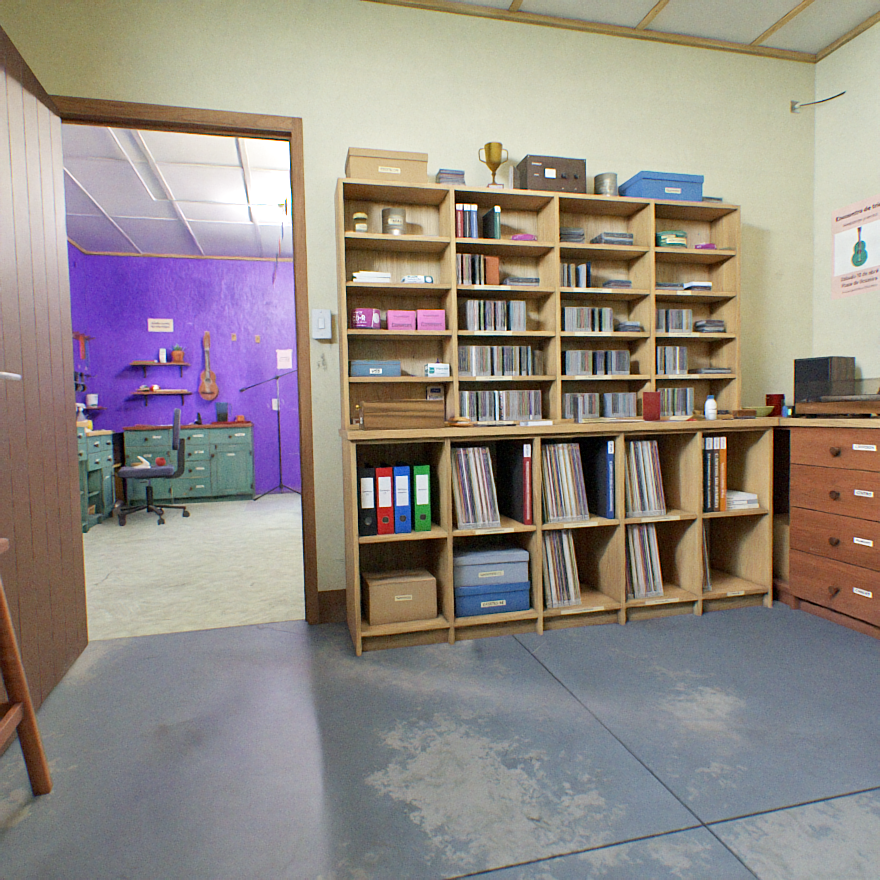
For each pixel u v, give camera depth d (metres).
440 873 1.143
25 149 1.857
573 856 1.178
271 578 3.231
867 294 2.751
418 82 2.513
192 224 5.330
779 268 2.977
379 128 2.483
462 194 2.427
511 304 2.466
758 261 2.946
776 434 2.971
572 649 2.189
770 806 1.311
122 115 2.255
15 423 1.707
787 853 1.173
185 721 1.735
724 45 2.815
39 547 1.849
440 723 1.691
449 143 2.555
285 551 3.861
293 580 3.182
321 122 2.427
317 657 2.169
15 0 2.157
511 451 2.451
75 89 2.214
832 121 2.895
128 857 1.203
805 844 1.196
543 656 2.133
